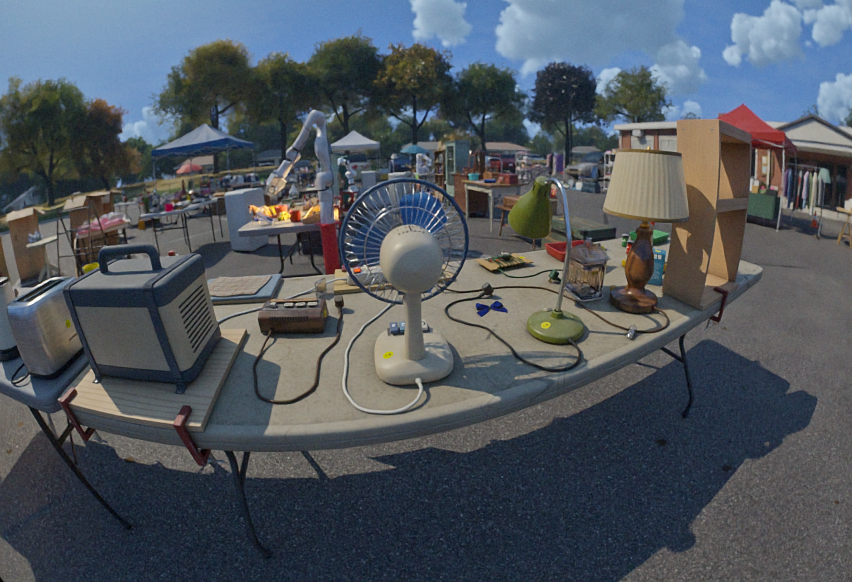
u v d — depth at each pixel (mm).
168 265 494
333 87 31850
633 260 733
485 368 576
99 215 3634
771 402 789
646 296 730
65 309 399
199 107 27344
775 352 1111
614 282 935
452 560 600
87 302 344
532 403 508
